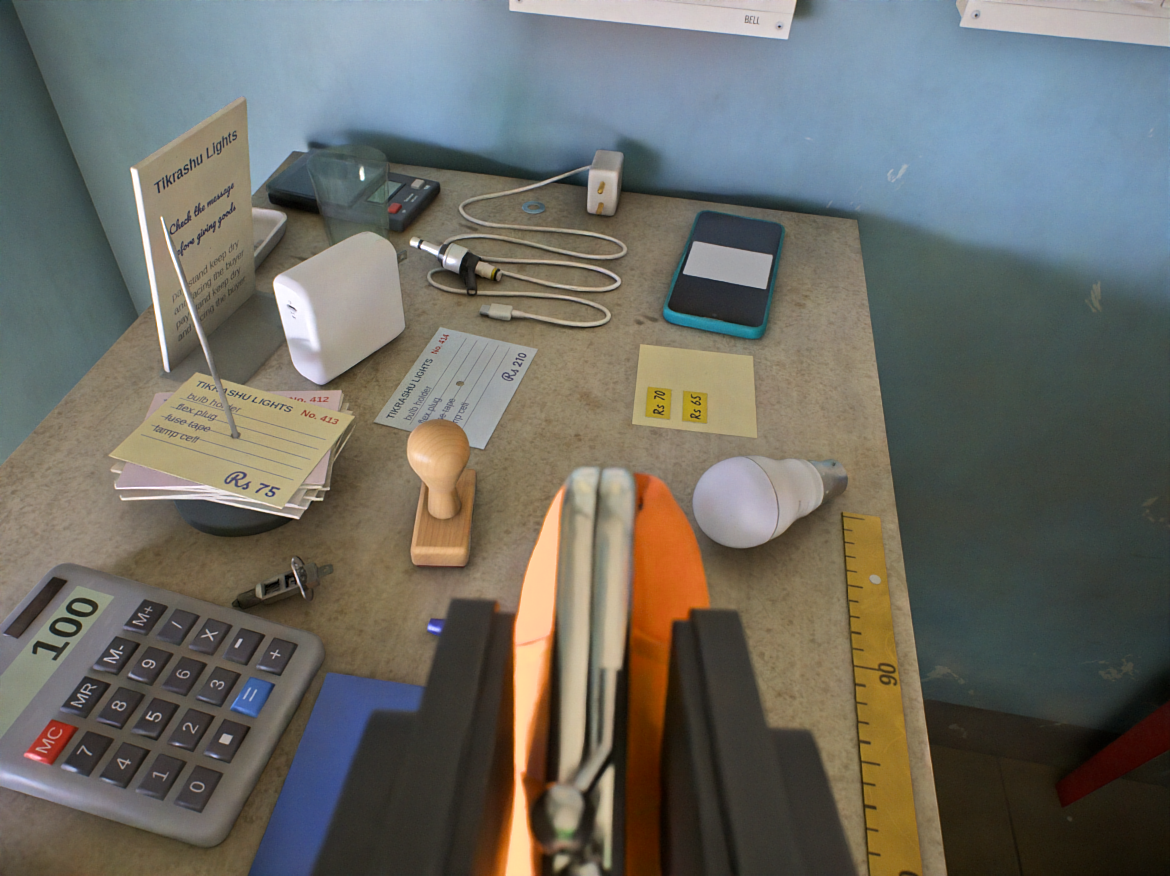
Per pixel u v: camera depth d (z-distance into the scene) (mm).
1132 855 1241
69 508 468
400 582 442
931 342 832
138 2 732
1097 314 781
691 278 642
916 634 1159
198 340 564
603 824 82
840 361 591
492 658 84
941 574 1065
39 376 850
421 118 760
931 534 1019
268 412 475
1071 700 1203
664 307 614
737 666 82
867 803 367
